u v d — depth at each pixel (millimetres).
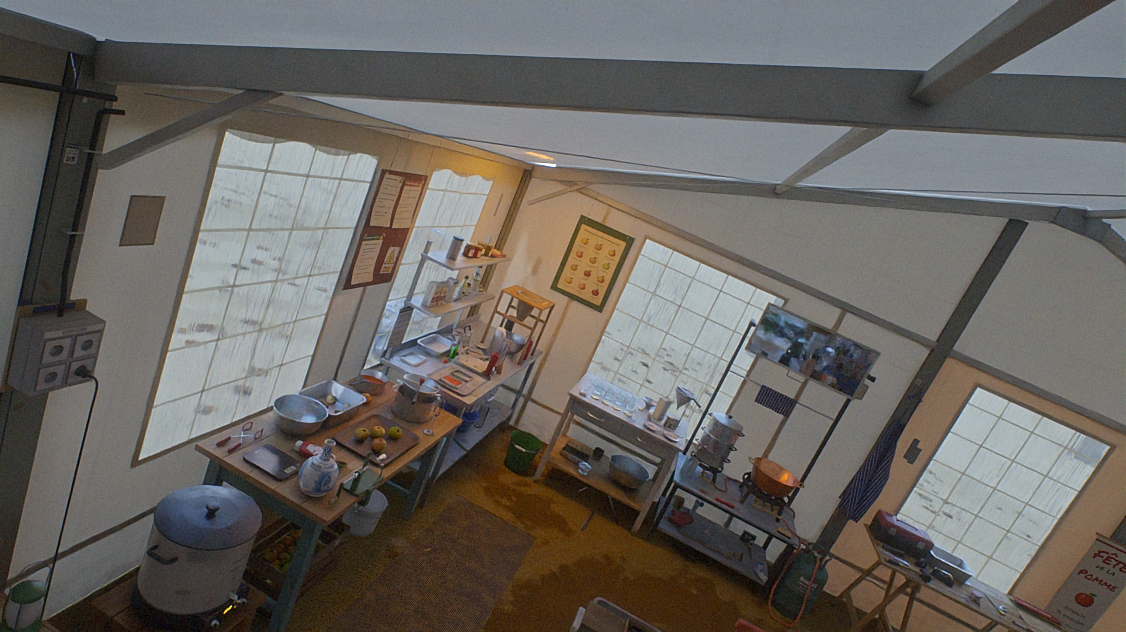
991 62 900
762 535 5516
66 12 1515
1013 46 823
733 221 5199
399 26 1338
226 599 2428
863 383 5126
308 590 3228
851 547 5331
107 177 1964
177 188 2232
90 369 2019
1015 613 4649
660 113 1370
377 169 3351
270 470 2756
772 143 2623
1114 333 4624
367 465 3111
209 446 2769
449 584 3684
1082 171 2451
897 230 4898
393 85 1499
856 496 5065
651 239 5391
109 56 1696
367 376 3902
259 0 1228
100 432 2406
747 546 5265
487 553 4085
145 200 2129
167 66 1654
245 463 2761
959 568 4940
